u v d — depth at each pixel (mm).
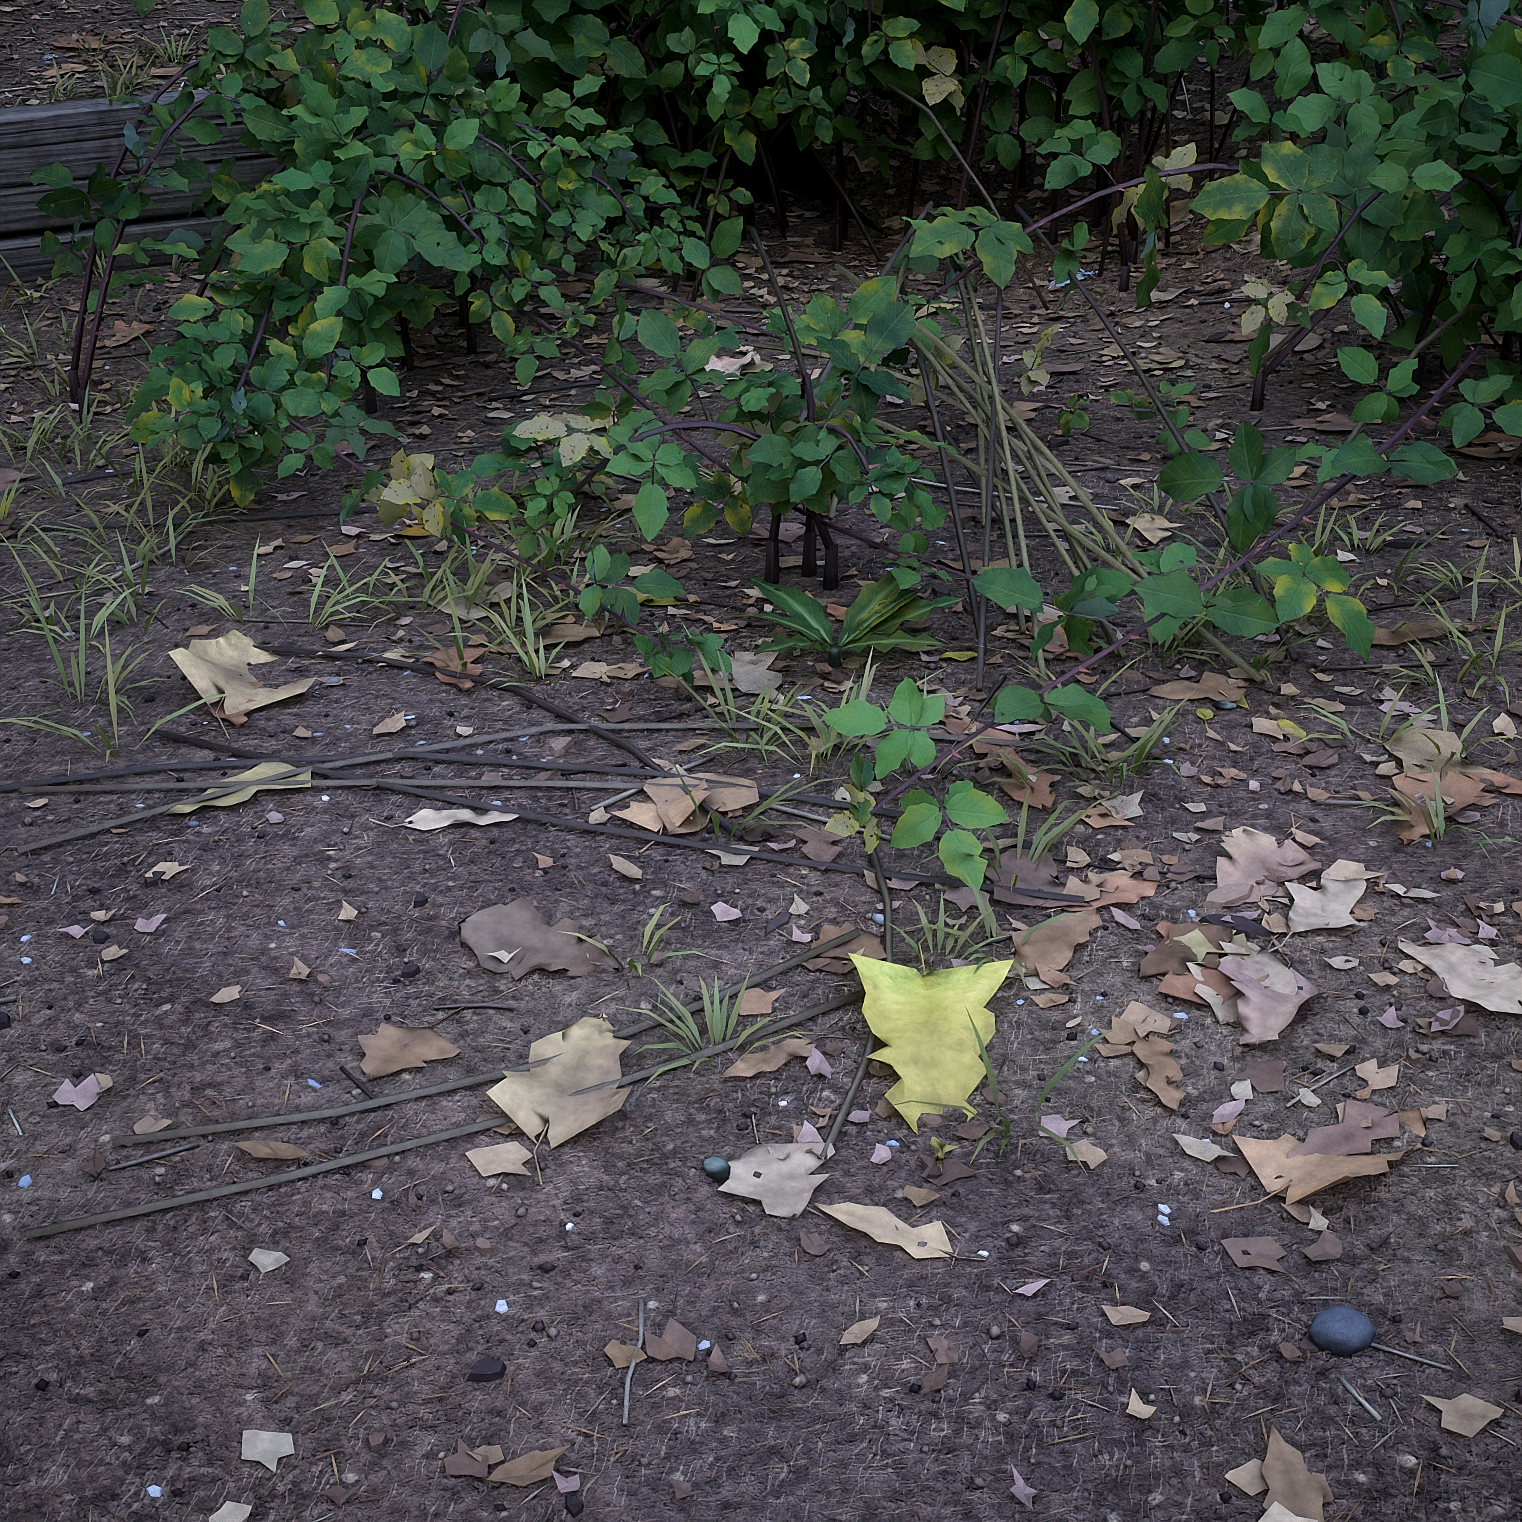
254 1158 1195
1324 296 1847
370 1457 1024
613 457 1709
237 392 1935
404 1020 1298
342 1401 1052
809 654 1713
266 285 2166
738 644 1732
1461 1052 1291
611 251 2391
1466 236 1994
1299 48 2128
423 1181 1182
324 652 1730
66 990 1319
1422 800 1515
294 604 1852
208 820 1491
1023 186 3133
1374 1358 1087
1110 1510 1006
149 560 1976
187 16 3214
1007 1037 1295
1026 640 1719
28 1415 1041
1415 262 2149
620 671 1685
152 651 1762
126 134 2451
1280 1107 1247
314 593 1800
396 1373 1068
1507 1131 1233
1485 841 1464
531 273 2224
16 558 1839
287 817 1493
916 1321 1103
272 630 1795
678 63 2597
